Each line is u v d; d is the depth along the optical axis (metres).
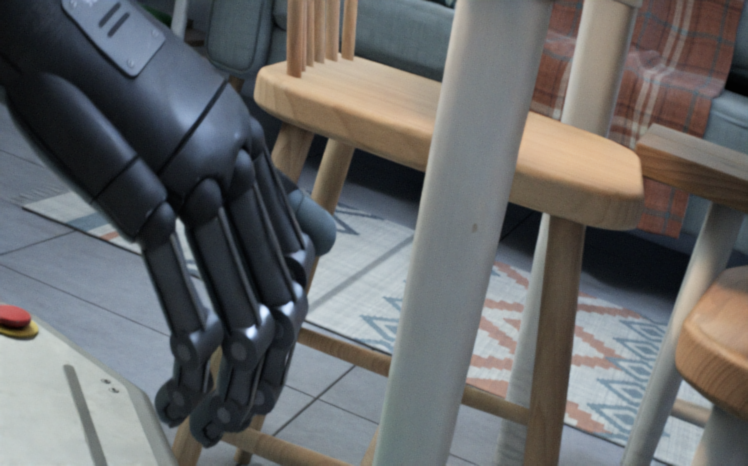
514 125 0.985
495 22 0.973
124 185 0.515
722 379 0.762
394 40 3.251
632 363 2.628
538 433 1.233
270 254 0.568
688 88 3.079
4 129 2.976
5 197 2.486
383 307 2.502
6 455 0.874
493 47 0.976
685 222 3.108
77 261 2.258
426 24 3.223
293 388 1.994
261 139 0.577
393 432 1.039
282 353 0.586
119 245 2.396
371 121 1.207
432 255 1.011
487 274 1.026
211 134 0.543
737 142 3.022
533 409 1.238
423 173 3.930
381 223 3.144
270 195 0.584
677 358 0.809
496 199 0.996
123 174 0.516
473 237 0.999
